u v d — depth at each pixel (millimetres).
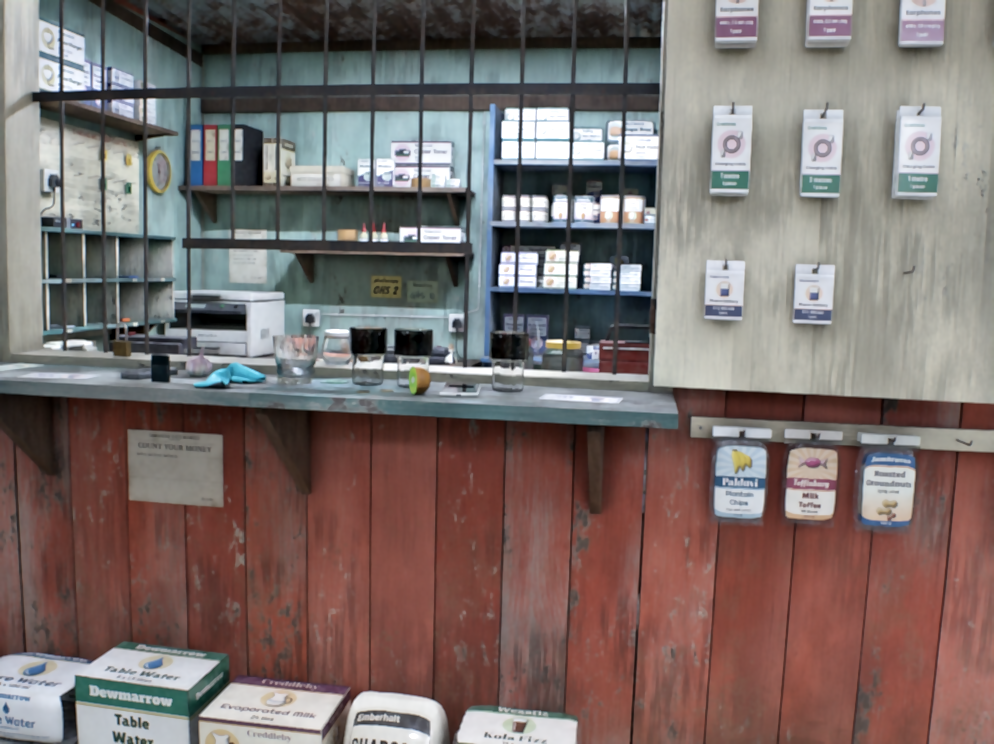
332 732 1872
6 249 2073
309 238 4609
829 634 1879
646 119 4289
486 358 4086
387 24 4256
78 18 3544
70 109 3352
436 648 2019
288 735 1811
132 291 3732
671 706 1948
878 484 1755
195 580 2092
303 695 1944
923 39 1569
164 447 2061
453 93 1972
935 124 1556
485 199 4449
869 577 1854
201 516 2072
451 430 1959
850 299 1676
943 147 1612
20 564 2170
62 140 2134
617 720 1972
